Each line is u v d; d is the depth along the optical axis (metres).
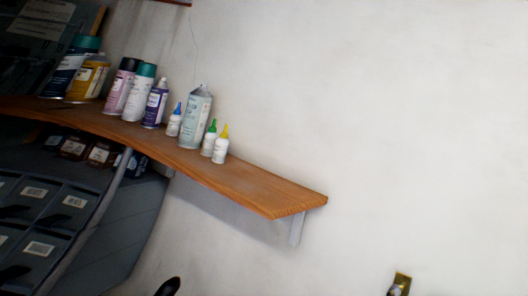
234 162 1.003
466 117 0.818
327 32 1.023
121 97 1.194
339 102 0.960
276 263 0.936
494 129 0.789
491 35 0.834
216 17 1.223
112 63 1.428
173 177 1.156
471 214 0.771
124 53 1.411
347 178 0.905
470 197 0.780
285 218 0.953
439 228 0.791
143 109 1.176
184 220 1.098
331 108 0.966
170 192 1.148
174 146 0.999
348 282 0.847
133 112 1.153
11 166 1.172
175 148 0.984
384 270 0.819
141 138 0.998
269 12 1.127
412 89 0.885
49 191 1.176
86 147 1.196
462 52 0.853
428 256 0.787
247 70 1.115
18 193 1.140
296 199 0.841
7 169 1.159
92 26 1.469
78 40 1.329
